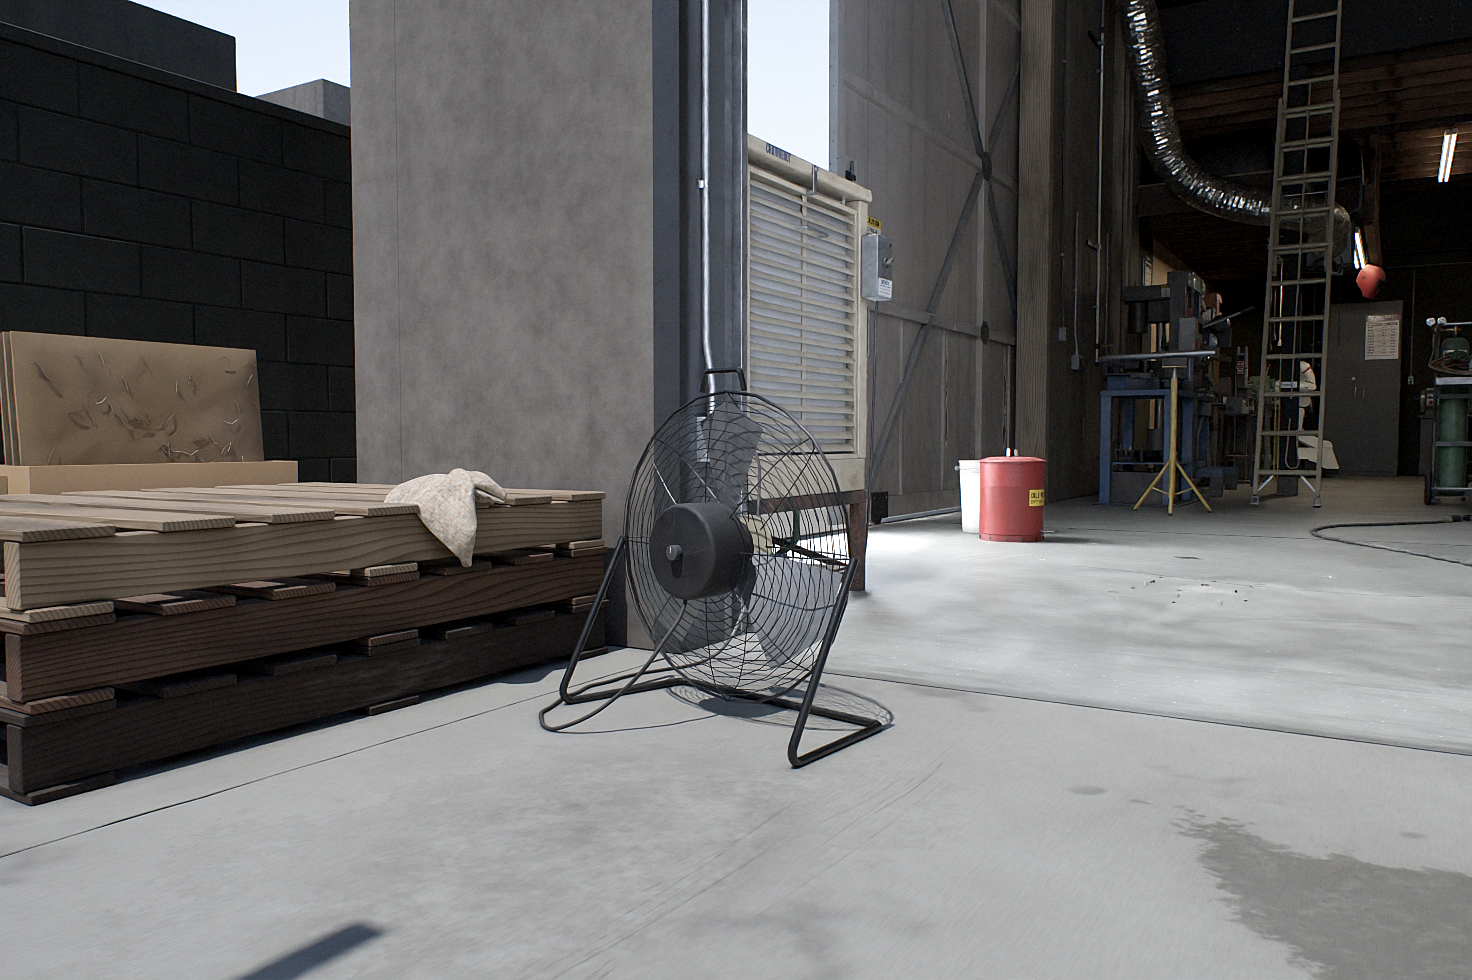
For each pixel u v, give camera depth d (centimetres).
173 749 157.0
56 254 369.2
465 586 205.1
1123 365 790.1
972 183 729.6
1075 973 96.5
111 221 384.6
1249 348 1532.2
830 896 112.7
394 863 121.4
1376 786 148.6
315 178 456.0
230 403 288.8
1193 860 122.4
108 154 383.1
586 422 251.2
